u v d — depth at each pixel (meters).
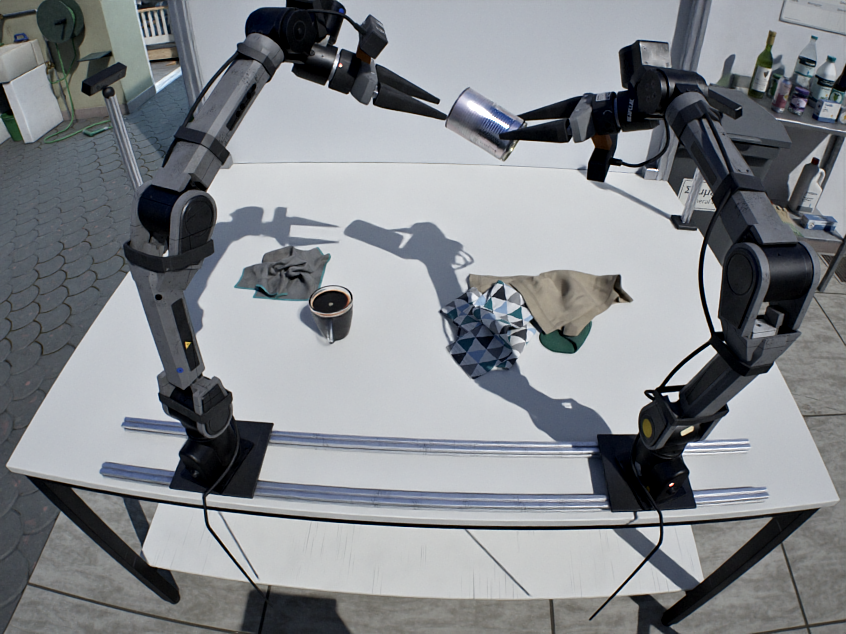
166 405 0.668
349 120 1.483
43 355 1.984
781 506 0.707
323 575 1.156
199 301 1.082
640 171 1.542
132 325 1.024
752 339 0.456
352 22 0.641
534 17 1.258
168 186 0.528
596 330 1.018
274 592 1.323
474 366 0.944
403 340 0.997
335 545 1.215
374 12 1.270
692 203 1.275
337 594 1.328
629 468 0.740
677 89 0.556
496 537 1.233
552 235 1.273
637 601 1.290
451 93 1.416
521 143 1.508
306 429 0.840
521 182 1.480
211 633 1.220
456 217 1.331
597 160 0.698
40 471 0.748
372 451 0.803
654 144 1.477
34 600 1.220
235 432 0.801
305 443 0.799
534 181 1.487
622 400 0.884
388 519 0.733
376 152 1.551
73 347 2.031
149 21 5.189
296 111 1.468
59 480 0.754
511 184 1.470
